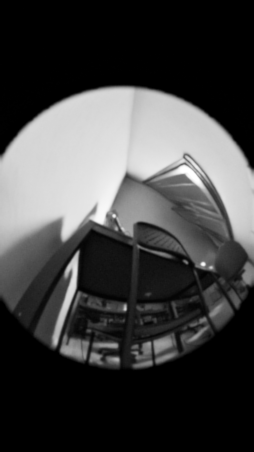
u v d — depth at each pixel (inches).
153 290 21.14
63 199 7.01
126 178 71.15
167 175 25.50
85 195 12.15
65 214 8.67
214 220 26.61
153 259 14.37
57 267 3.92
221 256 19.33
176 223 90.39
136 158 25.64
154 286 19.72
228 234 22.94
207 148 5.15
